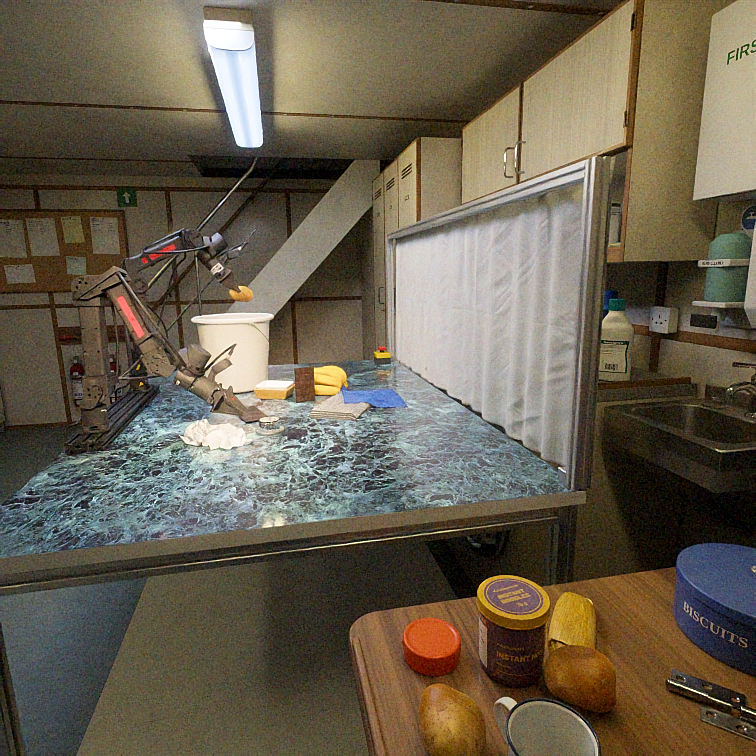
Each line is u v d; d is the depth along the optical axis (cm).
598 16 165.7
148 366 129.0
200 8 156.3
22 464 347.6
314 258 374.6
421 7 158.1
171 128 281.5
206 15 155.3
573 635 69.4
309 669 132.5
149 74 206.3
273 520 87.6
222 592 165.4
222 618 152.8
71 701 151.6
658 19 132.1
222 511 91.3
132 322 126.7
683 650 69.7
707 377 153.8
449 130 295.4
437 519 91.9
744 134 121.0
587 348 91.4
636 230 142.7
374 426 140.5
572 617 72.3
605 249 88.9
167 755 109.3
